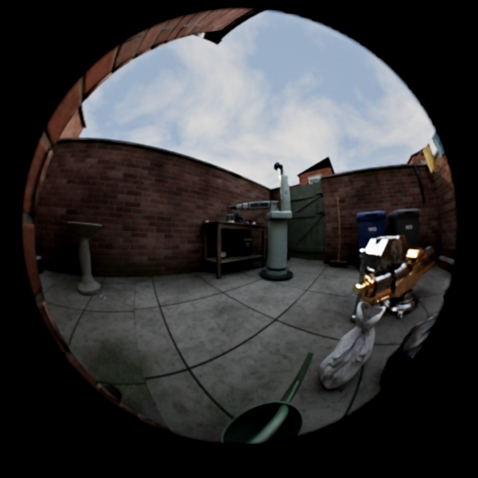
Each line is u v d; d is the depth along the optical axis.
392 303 0.336
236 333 0.560
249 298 1.016
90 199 0.798
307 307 0.773
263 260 2.128
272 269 1.549
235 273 1.787
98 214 0.890
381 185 1.257
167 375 0.208
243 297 1.036
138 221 1.260
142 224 1.295
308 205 2.438
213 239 2.003
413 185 0.680
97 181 0.846
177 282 1.271
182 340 0.449
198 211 1.843
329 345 0.347
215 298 0.997
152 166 1.362
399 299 0.294
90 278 0.536
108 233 0.983
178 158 1.615
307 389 0.146
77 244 0.654
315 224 2.310
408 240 0.657
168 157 1.507
